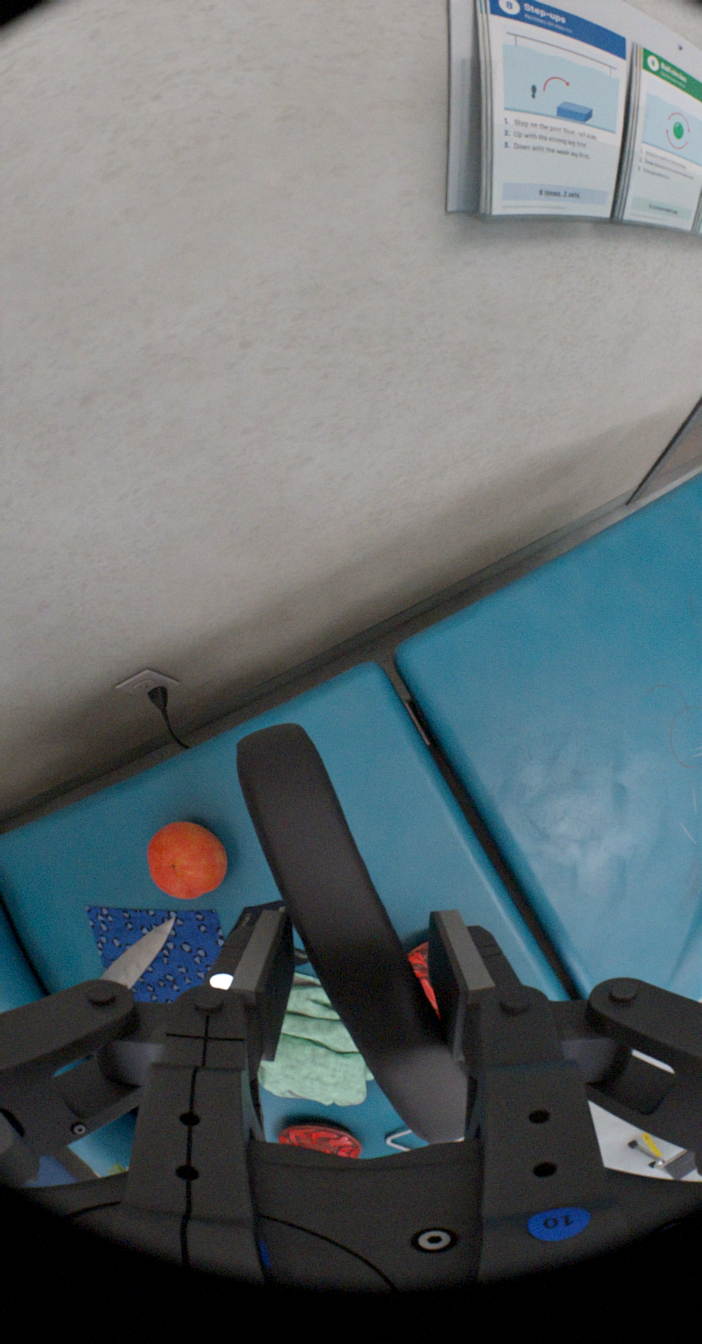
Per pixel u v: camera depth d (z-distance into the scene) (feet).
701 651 1.444
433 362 1.180
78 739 2.275
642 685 1.421
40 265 0.422
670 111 0.343
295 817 0.257
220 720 3.342
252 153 0.440
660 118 0.379
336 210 0.626
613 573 1.587
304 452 1.288
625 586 1.565
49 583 1.126
